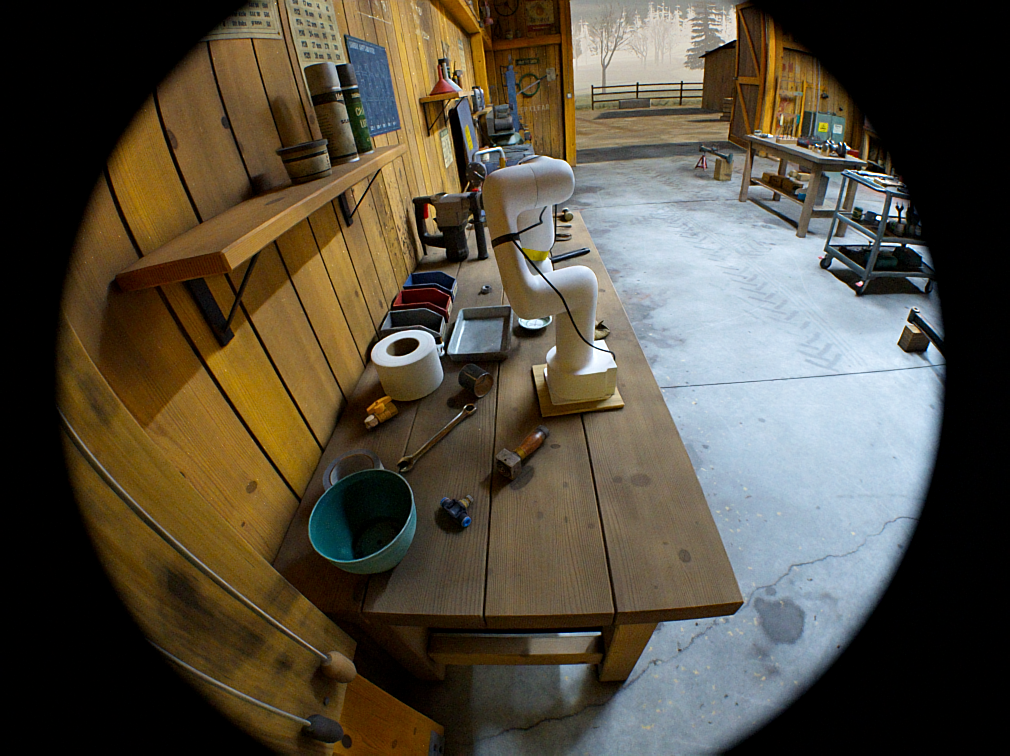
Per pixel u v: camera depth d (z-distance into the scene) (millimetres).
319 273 858
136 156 397
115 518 237
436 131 2140
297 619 440
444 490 707
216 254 364
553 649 976
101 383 239
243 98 598
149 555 262
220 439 545
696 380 2112
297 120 773
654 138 9429
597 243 3883
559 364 824
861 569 1182
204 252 372
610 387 833
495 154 3752
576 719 1011
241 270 609
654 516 617
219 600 327
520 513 652
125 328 400
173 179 466
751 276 3005
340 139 766
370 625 810
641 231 4033
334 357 905
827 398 1871
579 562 573
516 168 660
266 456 651
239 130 595
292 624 429
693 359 2259
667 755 887
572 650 968
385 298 1253
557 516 640
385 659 1016
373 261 1174
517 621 531
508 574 571
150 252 435
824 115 5828
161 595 264
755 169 6022
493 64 6181
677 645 1134
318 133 862
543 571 569
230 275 583
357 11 1065
